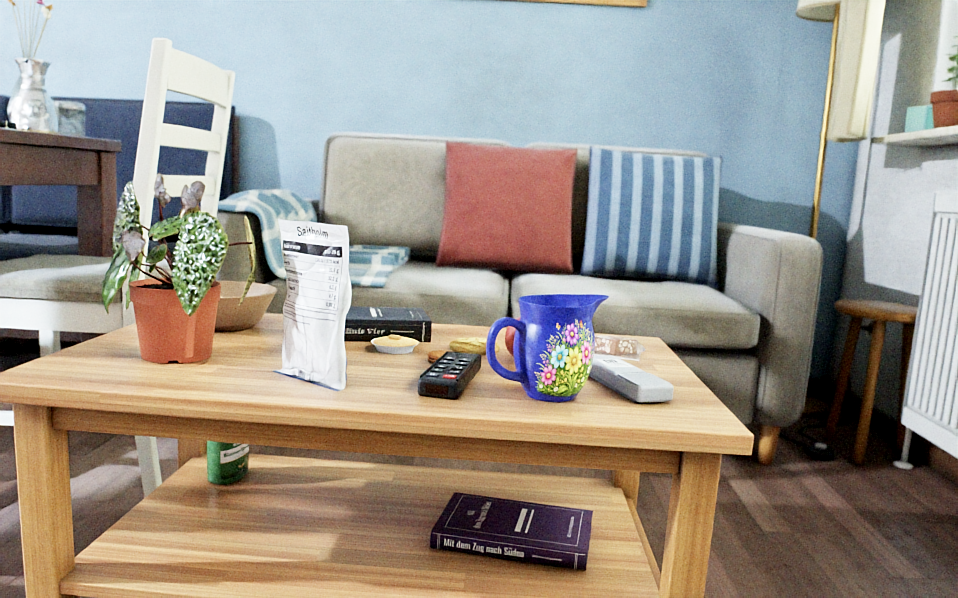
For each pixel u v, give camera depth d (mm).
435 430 840
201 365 989
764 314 1850
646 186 2158
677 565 881
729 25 2491
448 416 838
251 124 2619
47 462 897
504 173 2187
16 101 1640
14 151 1488
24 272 1419
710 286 2346
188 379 919
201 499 1197
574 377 895
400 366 1046
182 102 2523
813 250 1789
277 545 1063
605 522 1199
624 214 2148
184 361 993
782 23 2481
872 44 1995
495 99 2567
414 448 882
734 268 2092
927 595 1305
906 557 1449
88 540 1343
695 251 2136
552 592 980
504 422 835
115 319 1382
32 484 903
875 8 1980
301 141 2621
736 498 1709
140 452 1421
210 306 1005
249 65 2585
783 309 1810
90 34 2591
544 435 836
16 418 889
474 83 2561
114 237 1037
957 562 1435
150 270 968
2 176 1457
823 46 2487
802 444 2098
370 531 1124
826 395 2651
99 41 2594
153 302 961
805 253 1787
